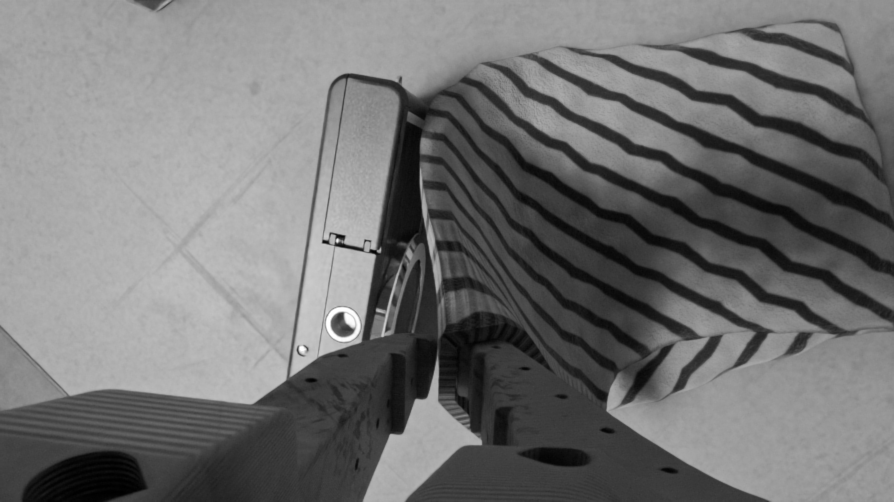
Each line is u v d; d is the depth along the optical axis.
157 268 0.215
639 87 0.175
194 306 0.215
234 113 0.203
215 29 0.200
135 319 0.219
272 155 0.203
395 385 0.091
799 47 0.162
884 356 0.184
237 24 0.199
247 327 0.213
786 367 0.189
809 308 0.167
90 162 0.213
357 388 0.076
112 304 0.220
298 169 0.203
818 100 0.159
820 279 0.165
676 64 0.172
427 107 0.167
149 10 0.199
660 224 0.176
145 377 0.222
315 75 0.198
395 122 0.135
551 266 0.170
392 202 0.140
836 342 0.185
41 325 0.225
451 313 0.097
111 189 0.214
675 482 0.053
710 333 0.178
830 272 0.164
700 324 0.176
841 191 0.160
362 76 0.136
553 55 0.179
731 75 0.167
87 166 0.214
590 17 0.183
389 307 0.145
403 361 0.090
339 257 0.142
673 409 0.195
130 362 0.222
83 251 0.219
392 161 0.137
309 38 0.196
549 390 0.077
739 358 0.184
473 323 0.095
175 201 0.211
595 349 0.171
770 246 0.168
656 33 0.181
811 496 0.193
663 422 0.196
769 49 0.164
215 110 0.204
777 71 0.163
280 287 0.209
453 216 0.122
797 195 0.164
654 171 0.174
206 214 0.210
